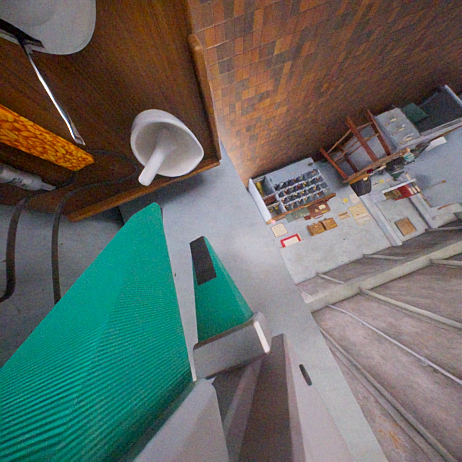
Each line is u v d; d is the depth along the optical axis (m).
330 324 1.142
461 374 0.609
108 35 0.104
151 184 0.275
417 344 0.778
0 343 0.158
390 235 2.092
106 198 0.277
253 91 0.855
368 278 1.390
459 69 1.447
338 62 0.884
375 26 0.769
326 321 1.189
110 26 0.101
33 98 0.120
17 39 0.062
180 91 0.155
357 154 1.863
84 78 0.120
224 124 1.001
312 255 2.167
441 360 0.677
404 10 0.749
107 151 0.185
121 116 0.156
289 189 1.971
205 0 0.489
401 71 1.164
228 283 0.056
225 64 0.679
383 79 1.173
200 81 0.139
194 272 0.066
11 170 0.154
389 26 0.796
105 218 0.375
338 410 0.309
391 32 0.832
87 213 0.274
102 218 0.366
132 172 0.239
